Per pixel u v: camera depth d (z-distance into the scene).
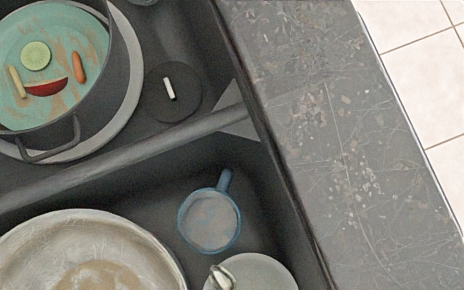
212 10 0.544
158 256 0.580
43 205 0.563
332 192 0.466
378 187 0.467
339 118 0.479
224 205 0.706
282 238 0.634
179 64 0.735
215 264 0.695
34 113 0.705
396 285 0.450
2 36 0.714
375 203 0.464
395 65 1.448
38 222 0.539
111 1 0.767
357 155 0.472
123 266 0.633
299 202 0.466
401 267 0.453
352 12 0.499
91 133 0.687
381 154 0.472
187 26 0.740
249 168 0.676
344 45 0.492
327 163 0.471
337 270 0.453
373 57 0.490
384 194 0.465
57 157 0.696
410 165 0.470
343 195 0.465
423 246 0.457
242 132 0.549
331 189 0.466
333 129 0.477
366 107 0.481
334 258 0.455
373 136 0.475
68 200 0.584
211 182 0.711
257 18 0.497
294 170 0.469
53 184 0.530
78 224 0.579
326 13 0.498
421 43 1.460
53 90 0.700
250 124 0.551
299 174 0.469
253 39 0.493
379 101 0.482
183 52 0.748
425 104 1.426
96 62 0.719
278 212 0.596
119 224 0.556
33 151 0.698
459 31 1.467
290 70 0.487
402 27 1.469
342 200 0.464
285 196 0.518
